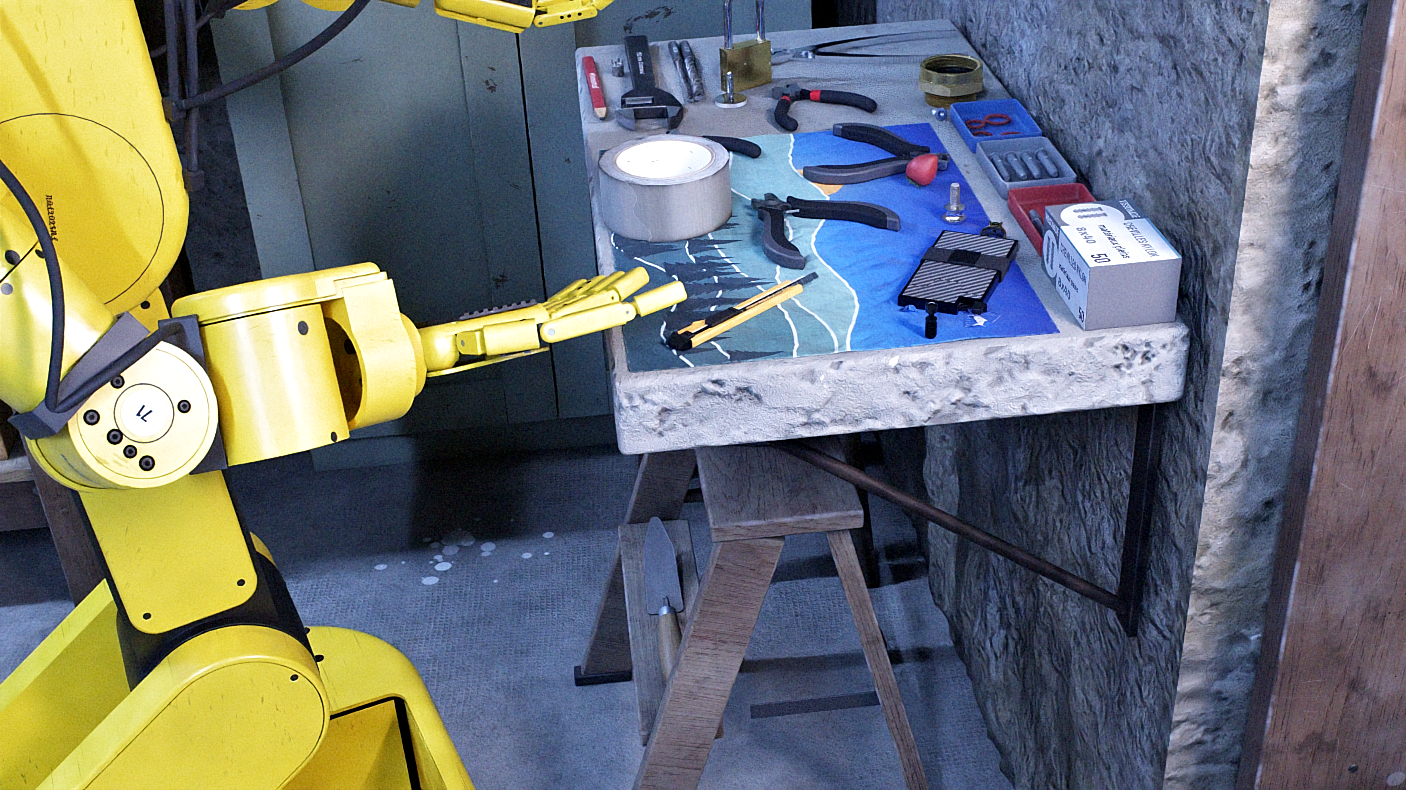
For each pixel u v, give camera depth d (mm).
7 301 780
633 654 1695
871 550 2133
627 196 1239
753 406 1092
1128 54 1193
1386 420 1020
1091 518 1427
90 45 886
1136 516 1232
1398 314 980
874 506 2320
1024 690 1718
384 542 2302
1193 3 1052
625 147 1293
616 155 1279
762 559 1472
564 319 920
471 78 2123
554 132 2174
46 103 890
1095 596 1268
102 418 803
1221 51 1023
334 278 887
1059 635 1556
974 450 1816
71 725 1275
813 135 1425
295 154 2159
